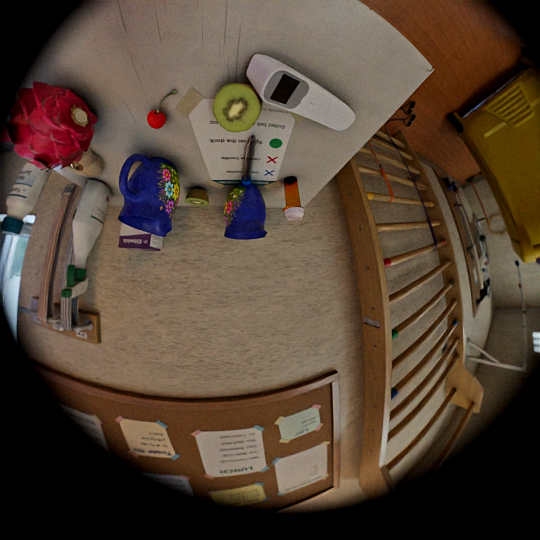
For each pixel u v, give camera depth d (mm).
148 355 226
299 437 207
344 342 400
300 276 450
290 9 60
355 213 505
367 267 431
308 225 524
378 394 254
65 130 51
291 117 177
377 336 340
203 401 210
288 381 308
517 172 319
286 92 110
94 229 187
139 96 100
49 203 208
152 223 222
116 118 109
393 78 113
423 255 686
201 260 383
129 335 227
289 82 100
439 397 341
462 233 1069
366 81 123
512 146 321
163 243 361
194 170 256
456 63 352
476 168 1408
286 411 251
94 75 53
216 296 360
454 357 398
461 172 1569
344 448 195
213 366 276
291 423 231
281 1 54
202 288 356
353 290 482
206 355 284
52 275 144
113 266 278
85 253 164
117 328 219
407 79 109
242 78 119
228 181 311
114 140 136
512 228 393
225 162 251
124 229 256
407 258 487
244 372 292
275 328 370
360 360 382
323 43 88
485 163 549
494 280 1249
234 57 96
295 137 214
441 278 686
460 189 1844
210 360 282
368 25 66
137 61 67
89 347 152
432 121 827
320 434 221
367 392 294
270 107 160
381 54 90
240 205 282
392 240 633
